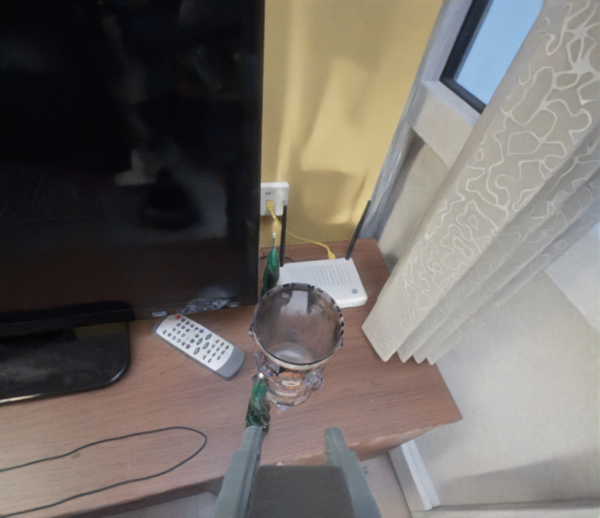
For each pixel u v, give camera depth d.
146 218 0.344
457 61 0.576
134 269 0.402
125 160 0.287
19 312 0.419
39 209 0.307
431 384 0.545
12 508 0.385
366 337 0.589
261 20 0.227
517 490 0.543
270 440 0.463
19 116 0.242
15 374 0.467
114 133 0.267
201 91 0.256
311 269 0.639
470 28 0.536
